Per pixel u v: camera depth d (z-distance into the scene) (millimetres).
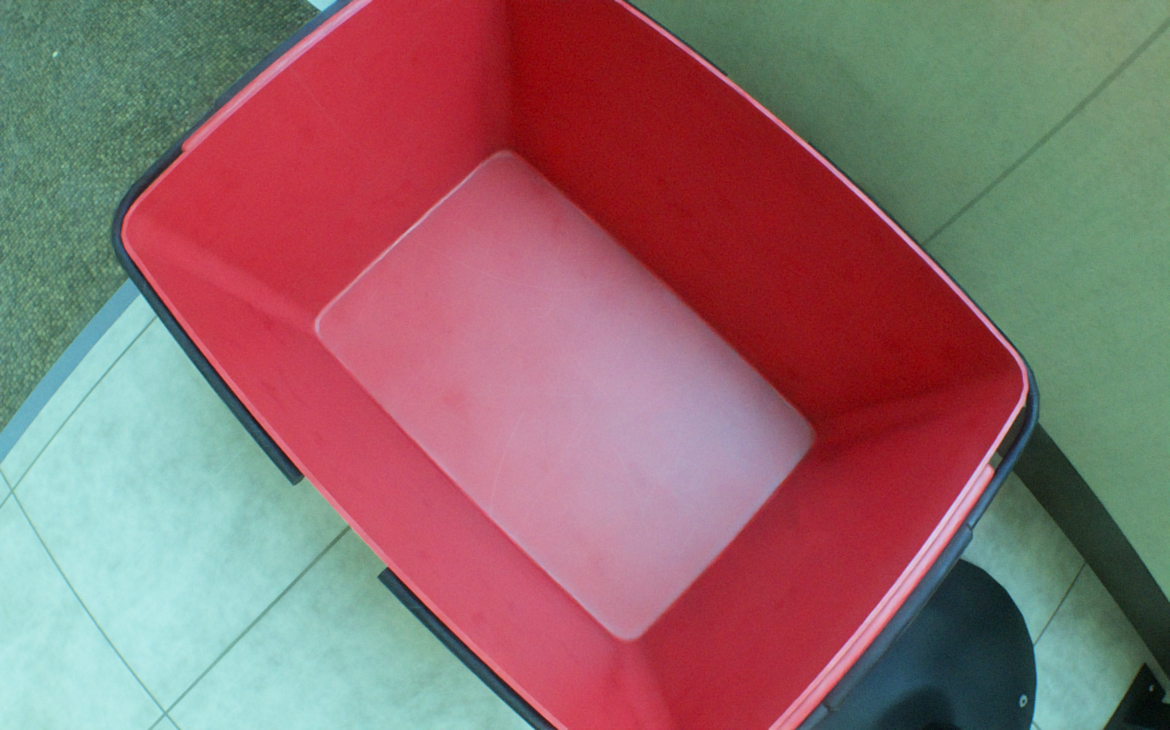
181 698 624
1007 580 648
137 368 698
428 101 489
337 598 651
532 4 435
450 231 580
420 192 560
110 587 647
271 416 340
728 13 530
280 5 792
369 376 555
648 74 410
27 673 621
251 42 779
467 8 446
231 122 370
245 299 469
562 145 537
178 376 696
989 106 392
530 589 458
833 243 396
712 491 536
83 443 680
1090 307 433
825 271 418
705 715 353
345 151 462
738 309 519
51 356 693
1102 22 269
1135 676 614
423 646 642
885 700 581
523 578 468
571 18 420
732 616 428
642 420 547
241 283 467
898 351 413
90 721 612
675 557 525
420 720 626
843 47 463
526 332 562
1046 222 420
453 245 577
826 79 505
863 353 442
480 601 363
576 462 541
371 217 535
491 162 594
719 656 398
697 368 556
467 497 532
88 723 612
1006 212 449
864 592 329
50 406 689
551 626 422
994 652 603
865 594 327
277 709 625
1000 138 404
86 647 631
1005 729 585
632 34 393
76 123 761
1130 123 300
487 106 543
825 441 530
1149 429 446
